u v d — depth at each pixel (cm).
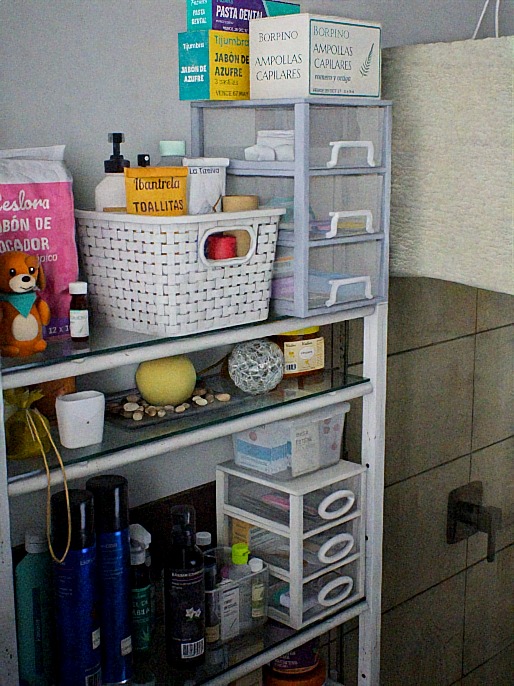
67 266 112.9
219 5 125.3
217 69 125.6
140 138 133.9
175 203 120.2
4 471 100.2
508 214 140.3
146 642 130.2
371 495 145.6
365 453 145.2
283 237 126.0
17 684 105.0
